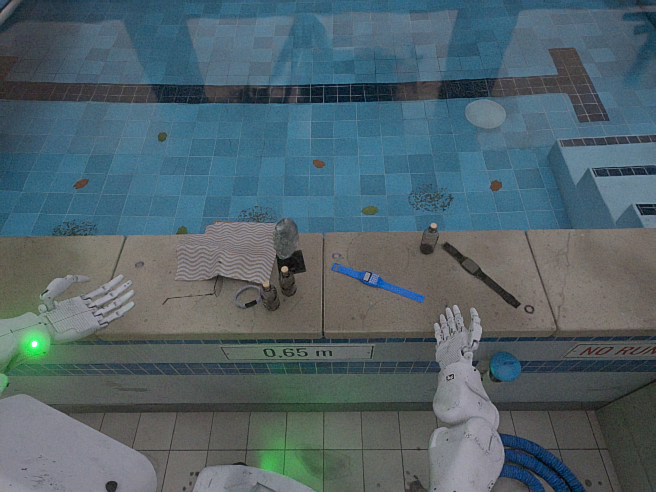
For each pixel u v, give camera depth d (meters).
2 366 0.647
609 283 1.027
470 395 0.714
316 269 1.071
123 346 1.117
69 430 0.254
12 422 0.245
